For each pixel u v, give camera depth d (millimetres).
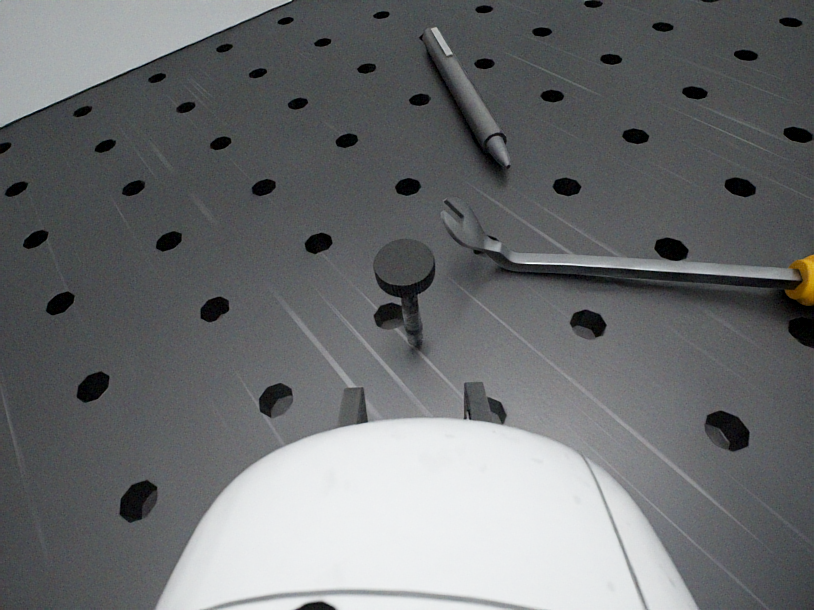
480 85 248
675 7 278
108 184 230
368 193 206
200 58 301
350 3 327
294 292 177
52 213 221
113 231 209
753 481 123
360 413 90
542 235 182
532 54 262
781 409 133
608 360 148
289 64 283
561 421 138
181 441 147
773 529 116
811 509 118
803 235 169
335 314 169
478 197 198
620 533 52
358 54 282
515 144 216
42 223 218
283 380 156
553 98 243
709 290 159
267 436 145
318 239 198
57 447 150
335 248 189
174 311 178
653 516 121
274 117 250
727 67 236
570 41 266
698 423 134
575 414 139
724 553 114
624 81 237
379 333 163
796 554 113
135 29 288
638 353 148
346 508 50
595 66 248
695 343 148
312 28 309
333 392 151
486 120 209
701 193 186
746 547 115
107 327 177
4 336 179
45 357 171
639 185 192
